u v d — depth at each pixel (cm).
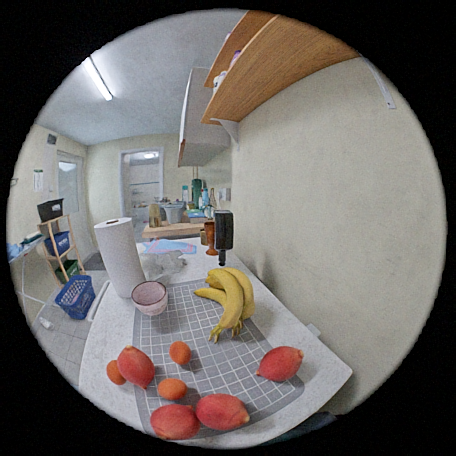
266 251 57.8
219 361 18.4
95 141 146.8
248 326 27.3
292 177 39.6
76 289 98.8
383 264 14.9
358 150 17.5
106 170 187.5
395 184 11.1
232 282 27.7
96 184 185.4
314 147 29.0
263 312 31.7
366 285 18.3
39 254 52.0
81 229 171.7
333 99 17.0
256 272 66.8
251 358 18.9
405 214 9.8
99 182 187.5
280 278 49.5
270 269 55.6
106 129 126.2
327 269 29.9
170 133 216.8
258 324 27.9
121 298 31.0
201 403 7.4
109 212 213.5
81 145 127.3
